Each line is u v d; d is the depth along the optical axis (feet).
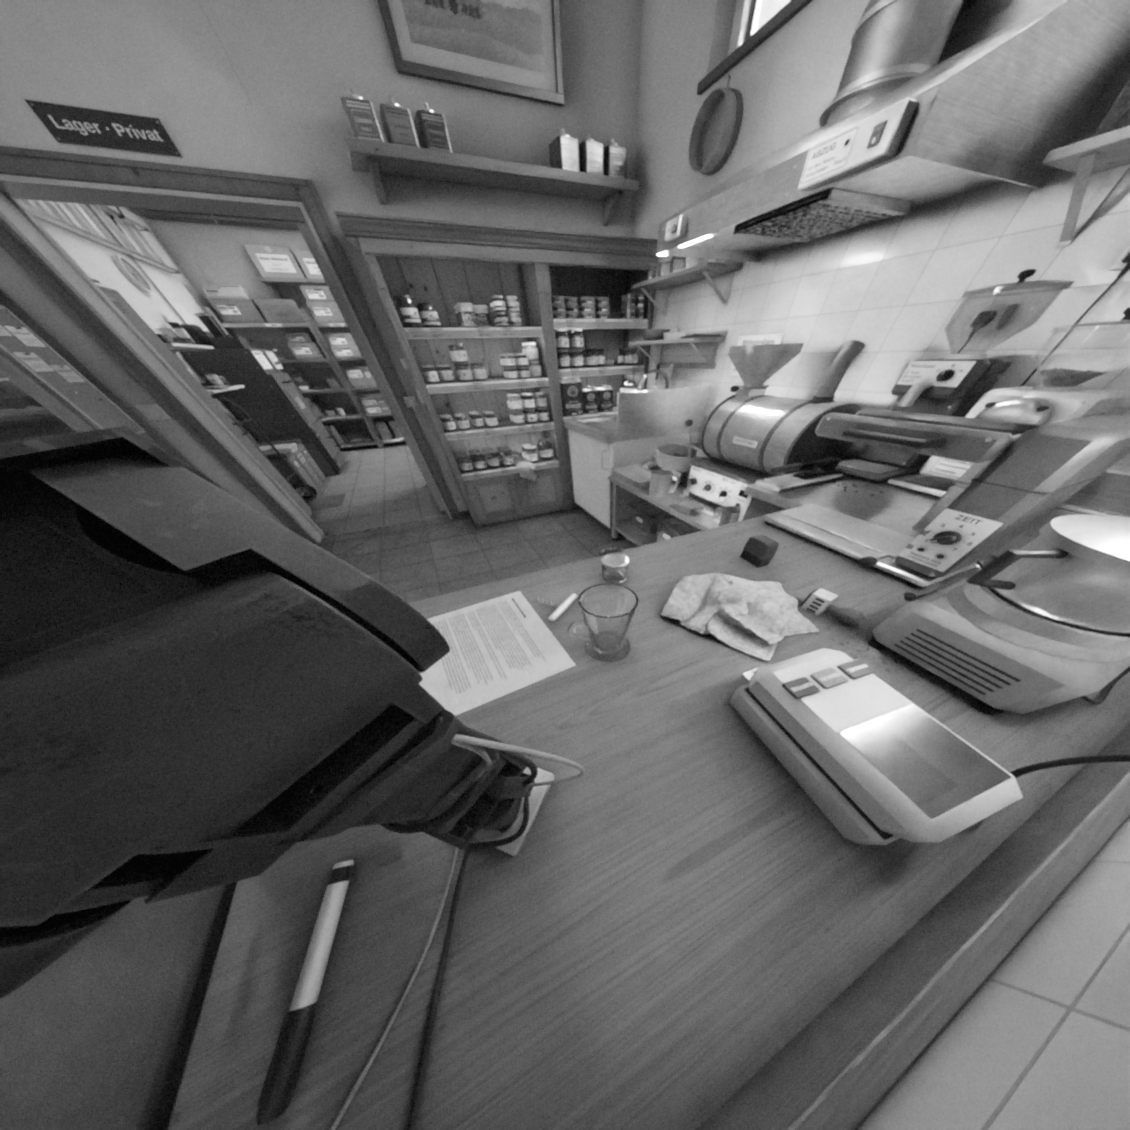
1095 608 0.990
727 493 4.614
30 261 4.083
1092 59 2.062
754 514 3.976
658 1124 0.636
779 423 3.701
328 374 14.956
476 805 0.894
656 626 1.786
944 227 3.032
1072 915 0.713
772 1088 0.627
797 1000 0.751
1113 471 1.688
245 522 0.267
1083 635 1.038
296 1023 0.717
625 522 7.488
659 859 0.967
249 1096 0.673
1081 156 2.129
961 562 1.801
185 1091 0.680
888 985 0.711
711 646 1.654
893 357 3.691
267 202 4.435
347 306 5.677
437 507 9.766
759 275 4.553
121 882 0.171
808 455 3.757
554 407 7.054
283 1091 0.654
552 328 6.009
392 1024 0.741
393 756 0.367
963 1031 0.608
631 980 0.782
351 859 0.988
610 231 6.028
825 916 0.861
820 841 0.991
